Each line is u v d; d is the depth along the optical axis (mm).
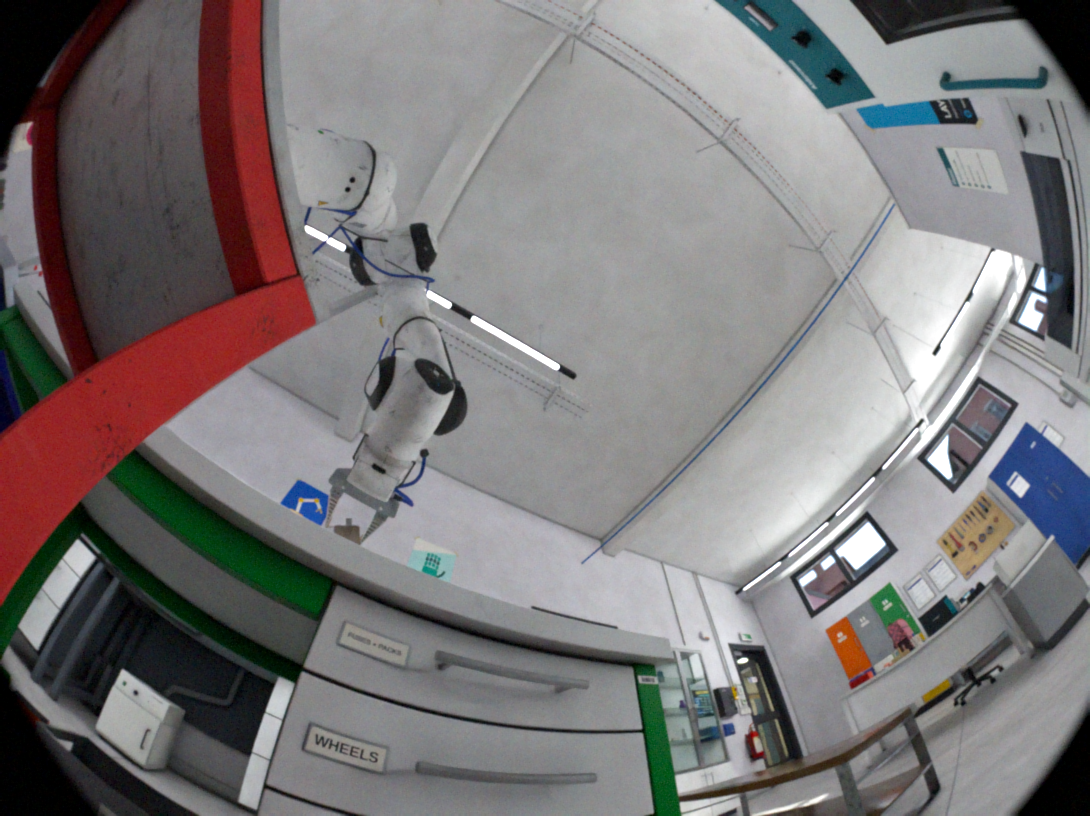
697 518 4309
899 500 3636
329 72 1656
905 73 219
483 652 357
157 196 107
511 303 2838
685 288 2791
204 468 271
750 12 352
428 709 268
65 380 164
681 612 4087
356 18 1412
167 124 83
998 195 445
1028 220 363
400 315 623
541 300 2833
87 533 318
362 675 258
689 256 2647
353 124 1954
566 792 246
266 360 2968
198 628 441
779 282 2737
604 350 3080
